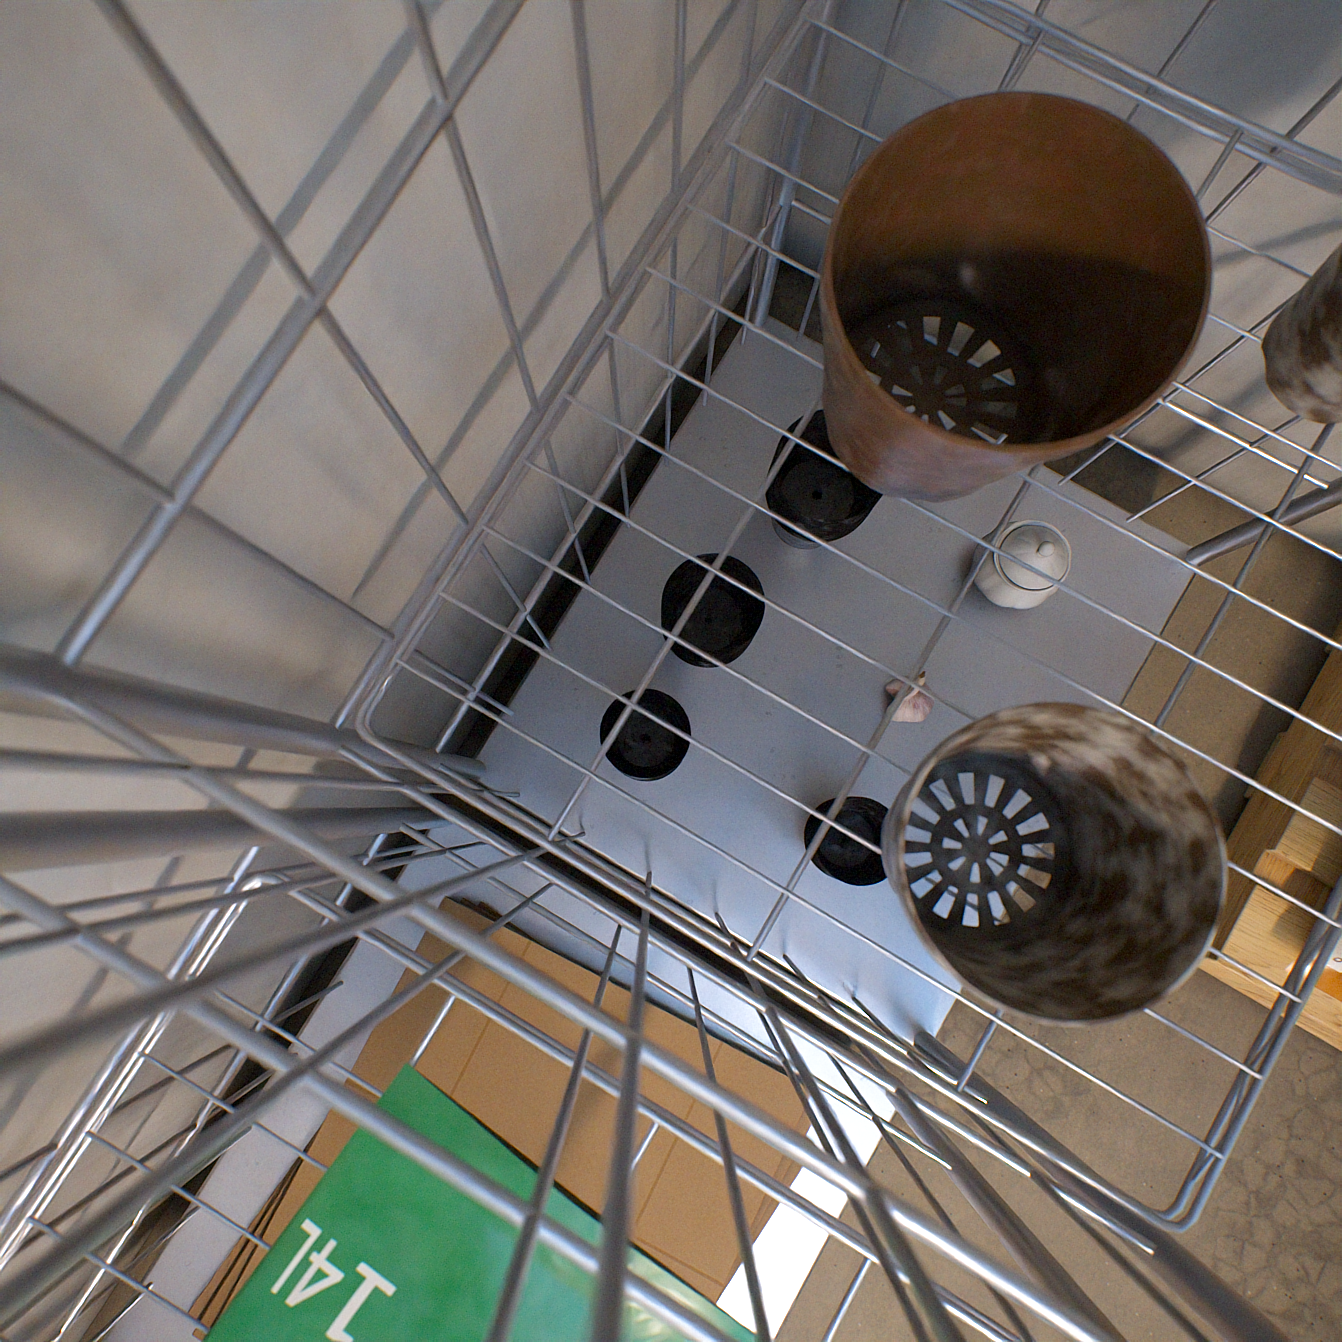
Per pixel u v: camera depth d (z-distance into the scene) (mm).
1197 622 1394
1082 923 571
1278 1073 1324
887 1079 633
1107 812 566
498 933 1159
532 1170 582
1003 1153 627
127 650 518
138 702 405
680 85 599
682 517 1244
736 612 1123
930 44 993
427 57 363
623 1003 1149
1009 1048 1328
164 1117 1063
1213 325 1129
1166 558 1235
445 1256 584
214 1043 1079
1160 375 497
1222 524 1410
